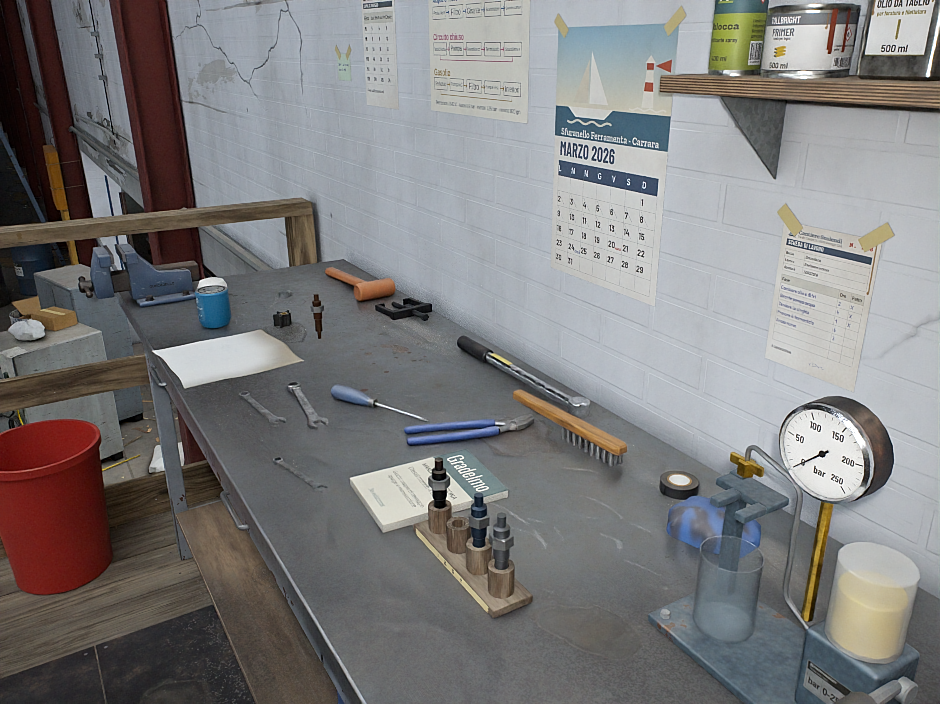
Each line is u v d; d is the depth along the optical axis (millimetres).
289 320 1986
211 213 2595
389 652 917
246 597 2105
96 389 2564
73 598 2387
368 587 1027
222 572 2206
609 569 1058
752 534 1095
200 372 1703
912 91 786
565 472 1297
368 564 1072
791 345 1148
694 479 1239
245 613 2047
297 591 1023
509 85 1632
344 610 986
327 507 1204
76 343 7223
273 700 1777
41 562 2354
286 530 1148
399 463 1329
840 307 1067
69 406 7300
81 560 2413
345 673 891
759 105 1054
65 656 2162
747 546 1082
